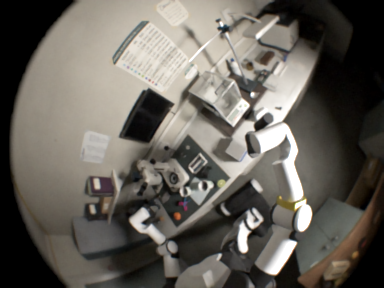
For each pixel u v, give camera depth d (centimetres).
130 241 96.4
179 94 78.9
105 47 28.1
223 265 30.1
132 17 24.6
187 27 45.1
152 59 49.6
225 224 151.6
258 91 74.7
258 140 28.6
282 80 67.8
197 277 25.5
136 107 57.9
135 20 27.0
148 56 46.9
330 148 92.9
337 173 81.3
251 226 78.3
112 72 39.9
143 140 74.2
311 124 112.6
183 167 101.1
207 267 30.6
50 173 31.3
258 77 76.5
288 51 61.3
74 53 17.5
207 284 21.1
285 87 66.3
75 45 15.1
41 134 19.8
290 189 25.0
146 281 96.6
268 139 28.3
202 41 57.7
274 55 71.1
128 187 103.6
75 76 25.4
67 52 13.8
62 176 41.5
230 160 81.0
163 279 118.0
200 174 91.3
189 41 53.4
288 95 64.8
